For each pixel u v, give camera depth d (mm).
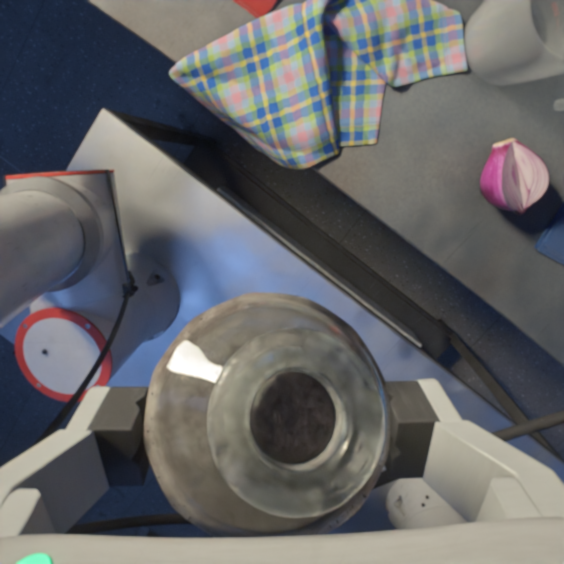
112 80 1268
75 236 366
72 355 449
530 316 521
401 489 707
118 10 446
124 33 1226
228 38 441
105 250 430
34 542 54
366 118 463
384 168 480
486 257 503
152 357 683
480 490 80
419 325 1284
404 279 1398
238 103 463
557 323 521
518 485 70
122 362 490
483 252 501
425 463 93
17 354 453
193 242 623
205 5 441
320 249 1232
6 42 1247
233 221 611
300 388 62
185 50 455
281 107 455
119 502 1746
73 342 444
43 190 370
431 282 1396
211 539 56
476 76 446
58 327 440
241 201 1160
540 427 169
